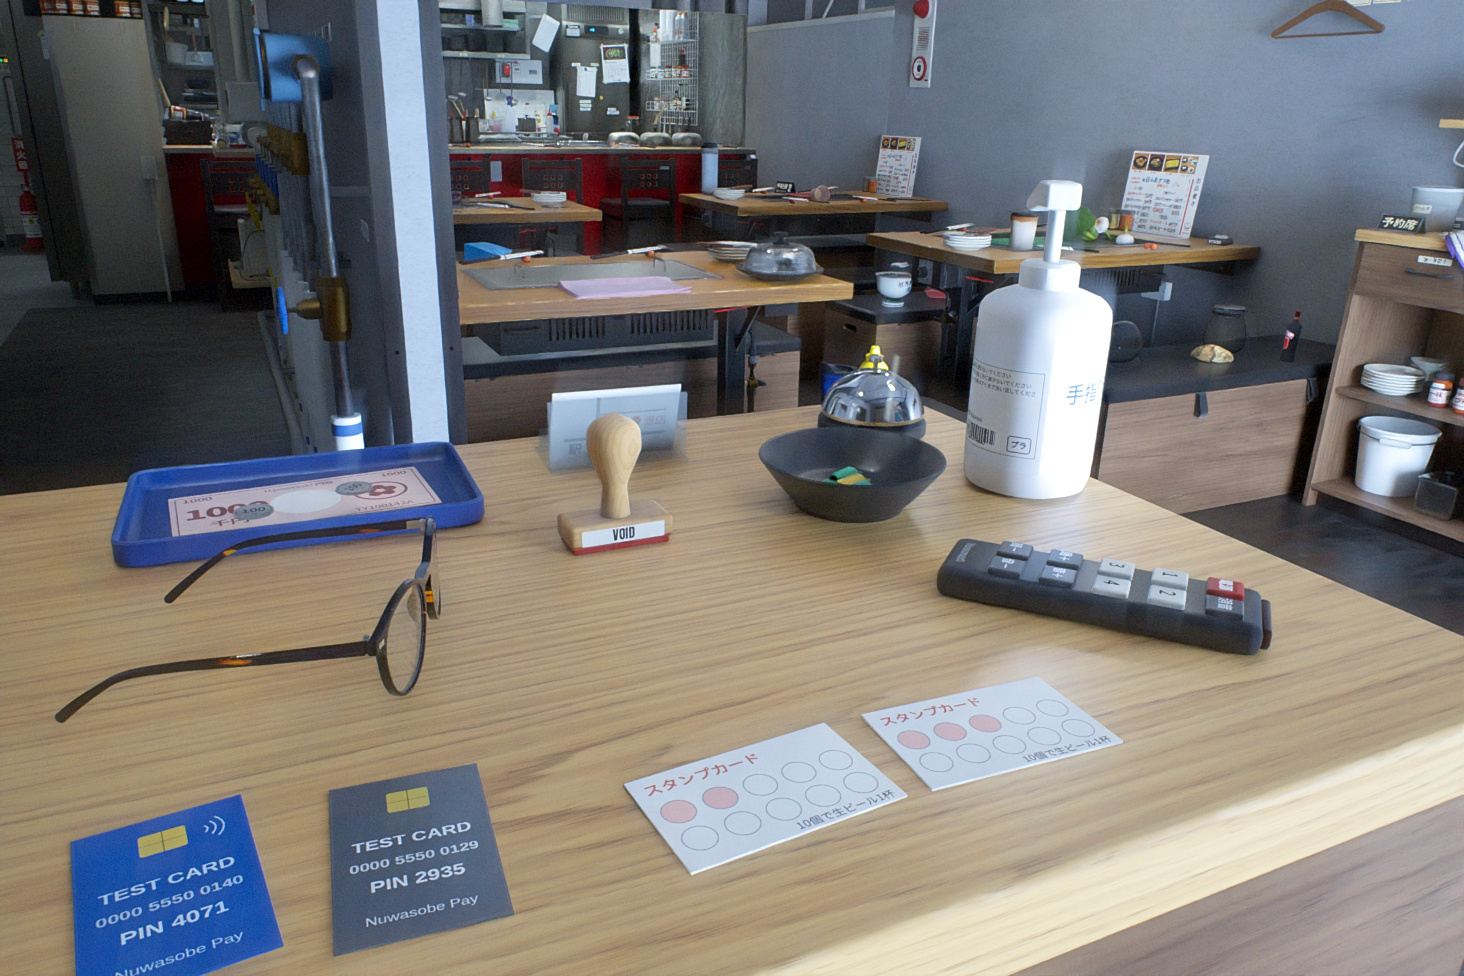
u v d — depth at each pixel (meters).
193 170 5.990
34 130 5.774
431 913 0.332
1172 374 3.098
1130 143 4.293
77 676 0.462
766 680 0.473
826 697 0.460
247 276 3.961
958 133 5.254
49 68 5.716
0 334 5.232
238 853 0.356
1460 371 3.245
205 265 6.168
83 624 0.508
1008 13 4.830
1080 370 0.665
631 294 2.572
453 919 0.329
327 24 1.866
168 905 0.332
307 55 1.626
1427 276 2.858
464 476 0.678
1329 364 3.296
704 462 0.758
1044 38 4.648
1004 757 0.419
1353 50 3.427
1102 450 2.991
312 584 0.555
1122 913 0.382
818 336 4.653
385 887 0.342
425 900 0.337
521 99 9.333
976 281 3.735
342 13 1.685
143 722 0.430
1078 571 0.550
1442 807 0.484
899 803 0.391
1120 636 0.520
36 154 5.813
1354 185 3.481
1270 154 3.739
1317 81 3.549
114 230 5.917
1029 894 0.354
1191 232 4.081
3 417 3.913
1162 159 4.068
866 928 0.331
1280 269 3.761
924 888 0.349
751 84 7.131
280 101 1.711
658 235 6.914
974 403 0.704
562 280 2.742
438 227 1.694
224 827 0.368
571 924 0.330
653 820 0.377
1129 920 0.385
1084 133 4.508
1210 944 0.434
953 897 0.345
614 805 0.386
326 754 0.412
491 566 0.581
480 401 3.087
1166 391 3.015
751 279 2.852
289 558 0.585
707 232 7.001
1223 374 3.121
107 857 0.352
